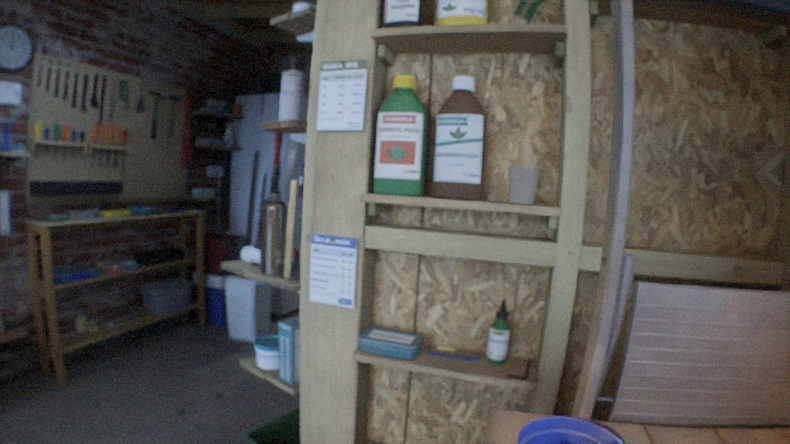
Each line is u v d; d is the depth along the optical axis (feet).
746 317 1.340
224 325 9.437
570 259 2.271
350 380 2.772
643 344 1.492
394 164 2.529
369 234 2.686
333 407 2.839
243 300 8.432
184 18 8.420
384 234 2.651
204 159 9.821
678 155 2.207
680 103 2.174
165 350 7.644
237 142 10.399
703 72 2.097
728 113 2.062
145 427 4.973
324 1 2.680
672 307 1.446
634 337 1.504
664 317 1.461
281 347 3.659
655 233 2.294
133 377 6.321
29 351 5.535
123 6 6.767
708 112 2.111
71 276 5.856
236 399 6.173
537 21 2.442
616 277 1.482
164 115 8.224
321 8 2.691
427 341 2.859
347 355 2.764
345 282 2.676
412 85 2.528
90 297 6.866
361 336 2.689
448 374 2.421
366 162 2.616
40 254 5.797
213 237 10.136
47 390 5.255
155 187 8.223
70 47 5.862
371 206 2.681
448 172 2.464
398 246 2.625
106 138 6.855
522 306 2.619
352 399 2.779
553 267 2.314
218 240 9.139
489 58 2.573
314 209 2.766
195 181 9.594
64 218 5.617
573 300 2.279
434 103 2.724
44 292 5.388
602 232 2.413
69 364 6.271
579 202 2.232
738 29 1.962
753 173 2.030
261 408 5.997
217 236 10.090
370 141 2.643
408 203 2.433
